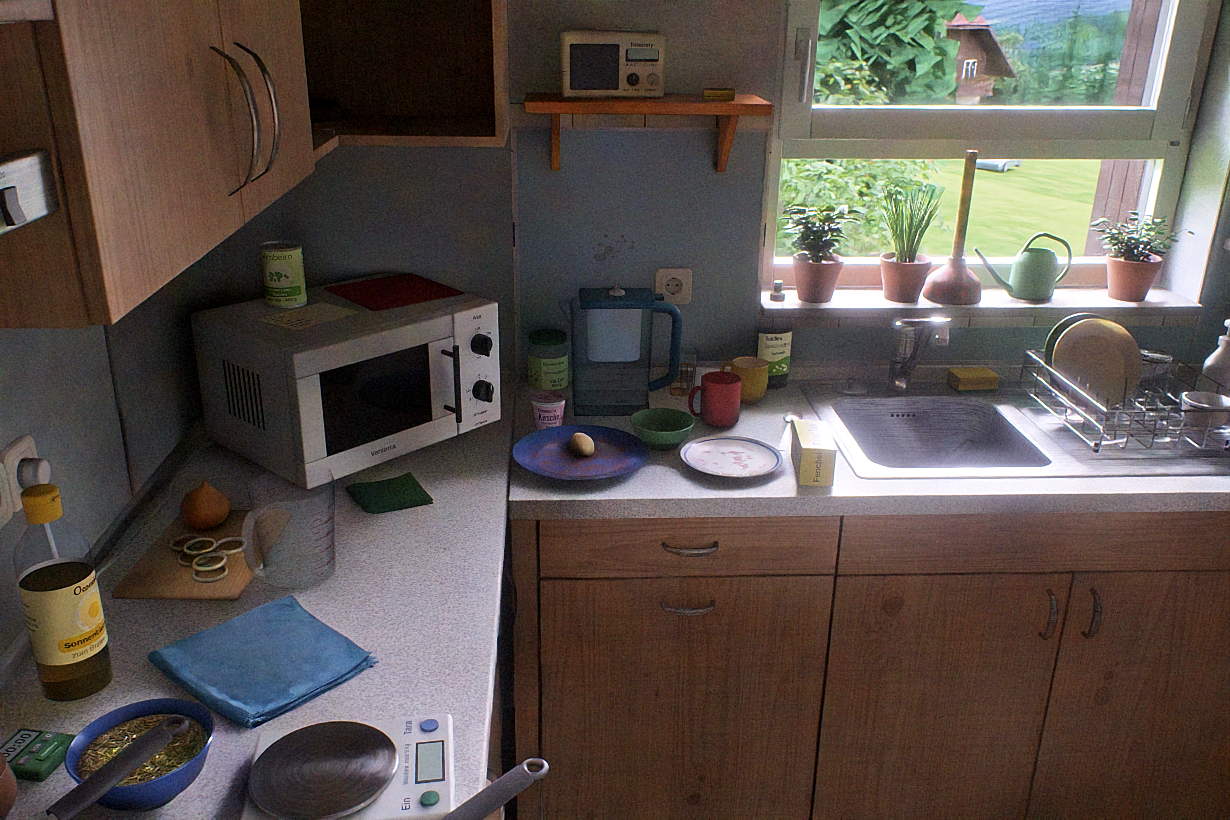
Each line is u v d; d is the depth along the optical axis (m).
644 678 2.018
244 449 1.923
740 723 2.071
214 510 1.659
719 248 2.300
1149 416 2.244
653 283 2.320
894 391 2.339
